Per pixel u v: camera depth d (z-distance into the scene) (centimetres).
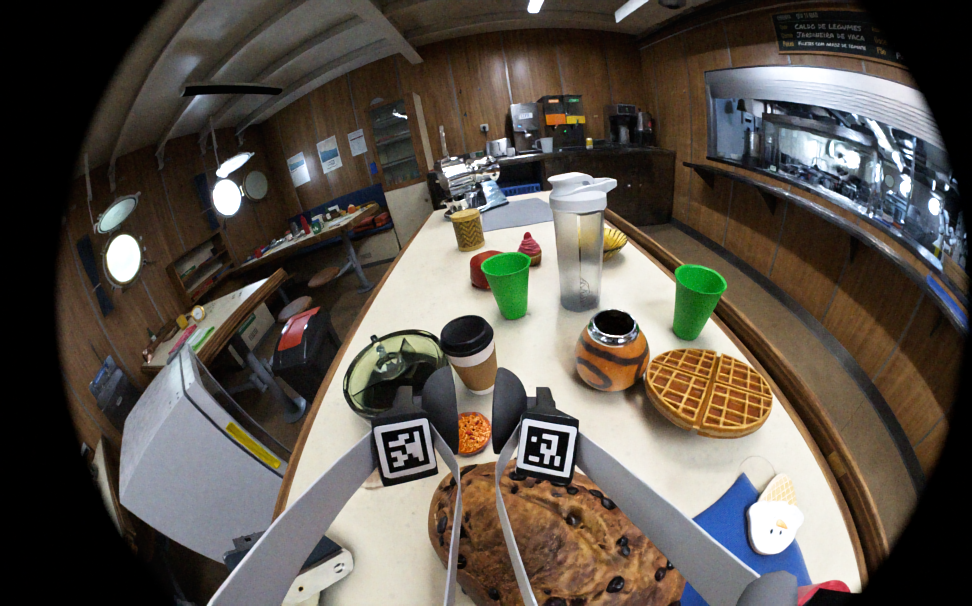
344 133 230.1
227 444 30.2
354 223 184.6
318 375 98.6
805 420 17.5
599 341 28.1
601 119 251.4
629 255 62.2
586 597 8.5
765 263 141.7
